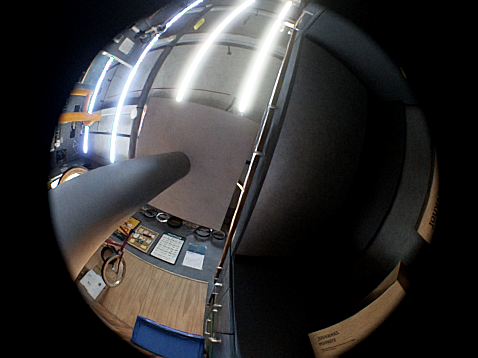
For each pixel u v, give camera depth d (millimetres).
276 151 333
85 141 2001
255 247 459
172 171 273
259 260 484
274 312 241
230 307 254
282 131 313
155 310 570
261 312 241
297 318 205
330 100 275
